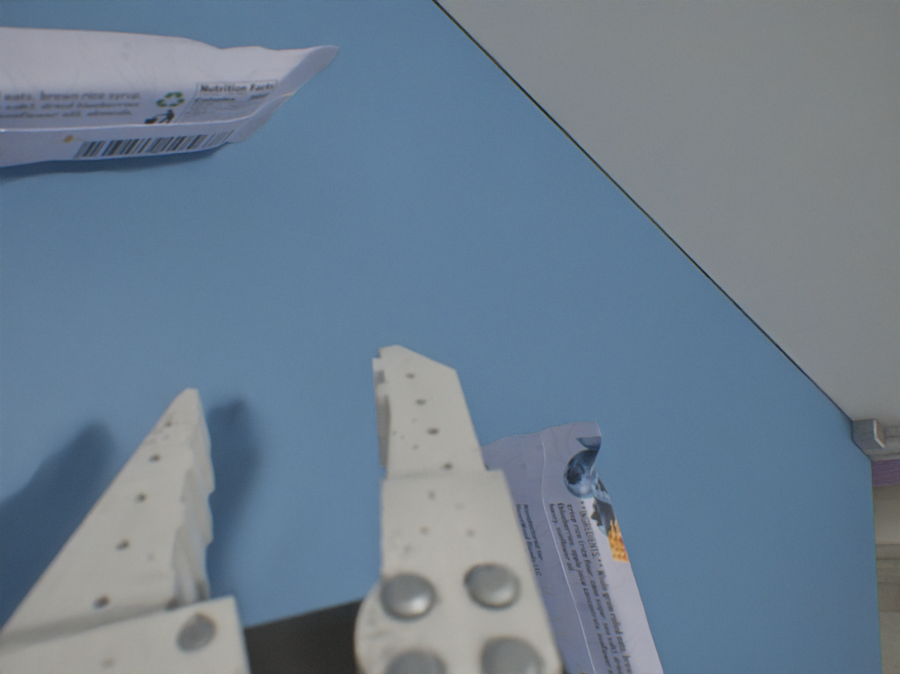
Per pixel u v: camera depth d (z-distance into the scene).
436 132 0.301
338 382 0.239
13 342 0.176
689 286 0.424
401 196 0.279
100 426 0.186
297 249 0.240
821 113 0.321
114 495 0.106
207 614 0.079
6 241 0.180
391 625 0.074
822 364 0.498
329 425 0.233
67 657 0.074
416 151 0.290
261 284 0.228
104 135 0.174
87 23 0.208
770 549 0.419
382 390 0.130
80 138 0.171
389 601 0.075
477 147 0.317
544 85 0.346
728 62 0.310
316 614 0.083
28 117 0.152
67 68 0.148
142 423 0.193
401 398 0.128
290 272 0.236
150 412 0.195
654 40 0.310
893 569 0.815
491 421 0.285
